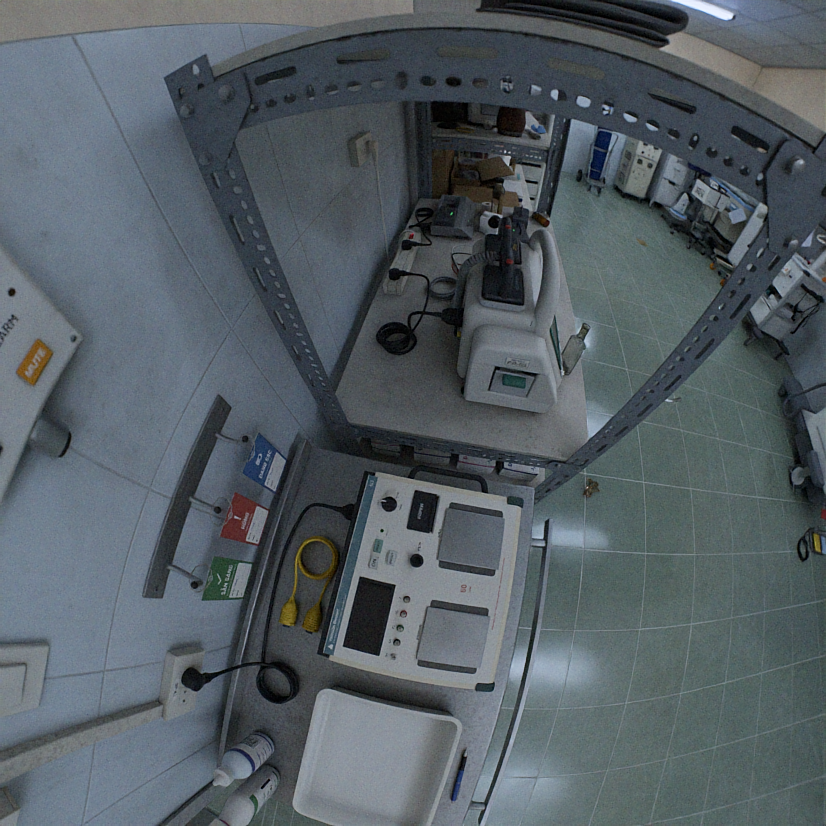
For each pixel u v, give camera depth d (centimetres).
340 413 64.5
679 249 259.3
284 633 47.6
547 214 112.3
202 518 38.8
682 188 264.1
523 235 95.3
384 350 77.1
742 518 118.2
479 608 42.7
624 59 8.0
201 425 37.2
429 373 72.9
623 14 7.4
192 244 28.4
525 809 65.4
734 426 148.0
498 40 9.8
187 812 19.9
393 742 36.8
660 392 35.0
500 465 89.5
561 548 129.6
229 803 20.5
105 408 21.9
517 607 48.0
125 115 12.5
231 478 45.3
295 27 23.5
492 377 63.5
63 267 13.9
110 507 23.0
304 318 60.5
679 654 92.0
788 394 139.3
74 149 10.1
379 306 85.2
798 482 110.5
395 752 35.7
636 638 102.4
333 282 70.1
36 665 10.0
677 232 284.1
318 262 60.6
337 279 71.9
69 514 17.7
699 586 106.9
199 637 36.5
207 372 36.8
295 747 35.9
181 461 34.0
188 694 28.9
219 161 20.0
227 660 43.4
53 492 16.0
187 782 23.6
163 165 19.7
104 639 19.2
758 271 15.1
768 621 82.2
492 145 92.9
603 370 175.6
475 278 54.9
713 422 151.5
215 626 40.9
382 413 68.6
